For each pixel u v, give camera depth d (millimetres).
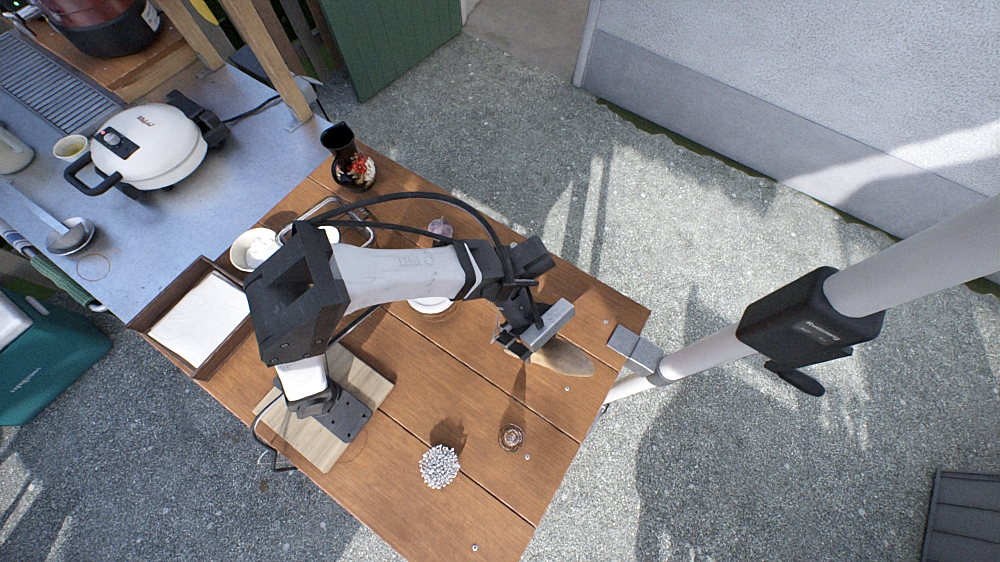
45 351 1408
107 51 925
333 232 749
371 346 766
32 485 1415
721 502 1444
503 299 552
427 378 743
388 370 747
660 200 1995
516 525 648
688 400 1591
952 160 1576
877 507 1449
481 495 665
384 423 708
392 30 2071
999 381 1653
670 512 1427
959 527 1334
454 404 725
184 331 759
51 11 841
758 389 1616
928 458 1522
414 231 439
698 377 1630
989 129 1440
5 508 1384
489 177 2029
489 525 647
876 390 1625
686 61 1861
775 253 1883
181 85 1040
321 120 1001
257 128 985
